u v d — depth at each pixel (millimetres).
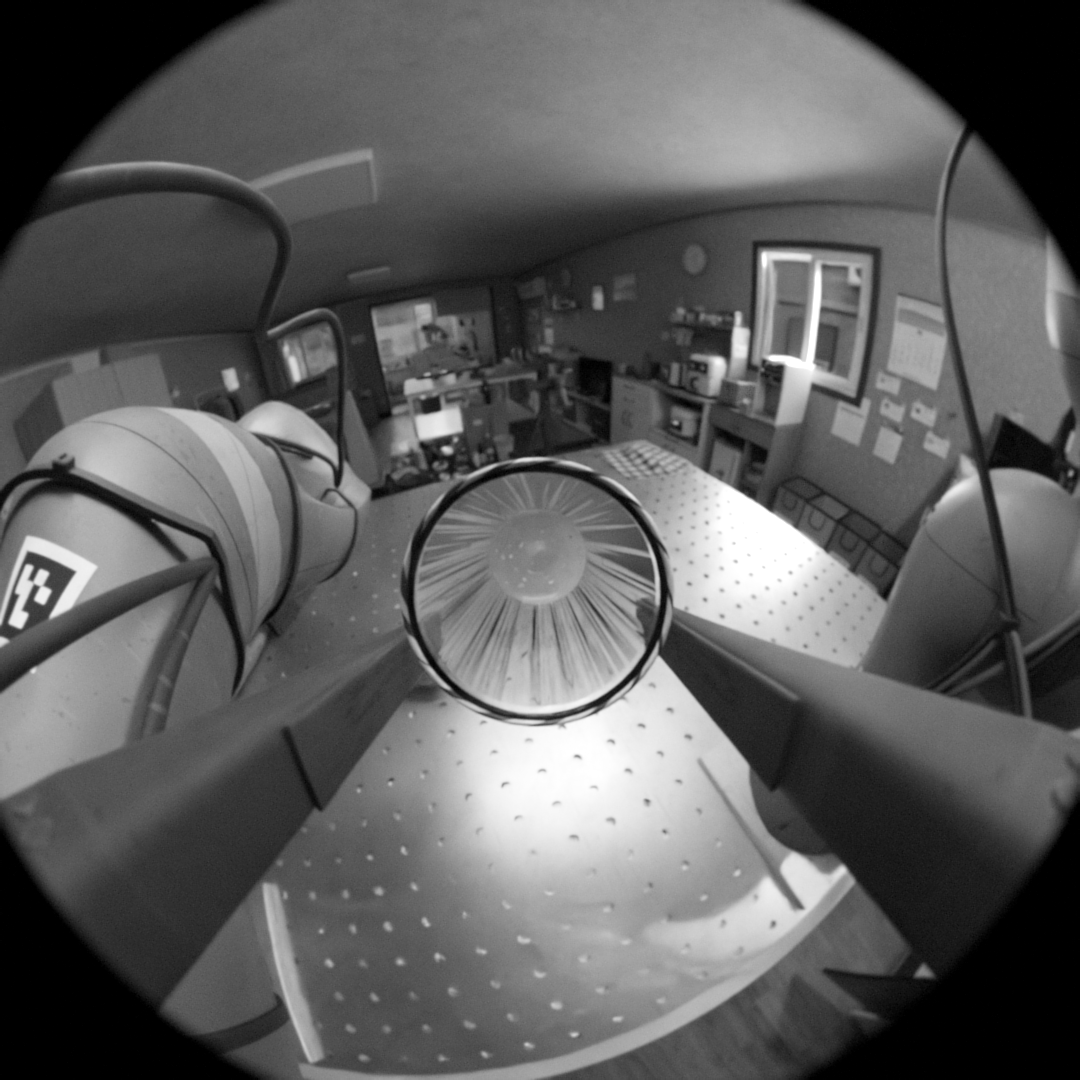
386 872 255
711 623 65
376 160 781
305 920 172
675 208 1583
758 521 784
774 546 696
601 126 688
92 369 624
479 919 216
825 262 1033
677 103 438
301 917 174
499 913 223
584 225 2236
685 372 2228
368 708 53
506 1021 101
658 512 846
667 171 1036
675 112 498
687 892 218
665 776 348
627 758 378
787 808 231
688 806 309
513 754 397
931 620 124
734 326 1765
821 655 442
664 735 396
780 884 188
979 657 73
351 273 2762
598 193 1481
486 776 372
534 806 336
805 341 1446
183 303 1312
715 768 331
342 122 433
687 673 64
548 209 1822
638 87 392
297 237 1325
